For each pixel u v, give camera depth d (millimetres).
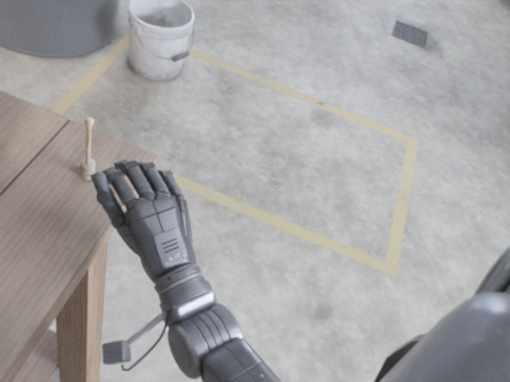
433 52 3022
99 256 956
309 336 1695
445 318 167
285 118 2360
